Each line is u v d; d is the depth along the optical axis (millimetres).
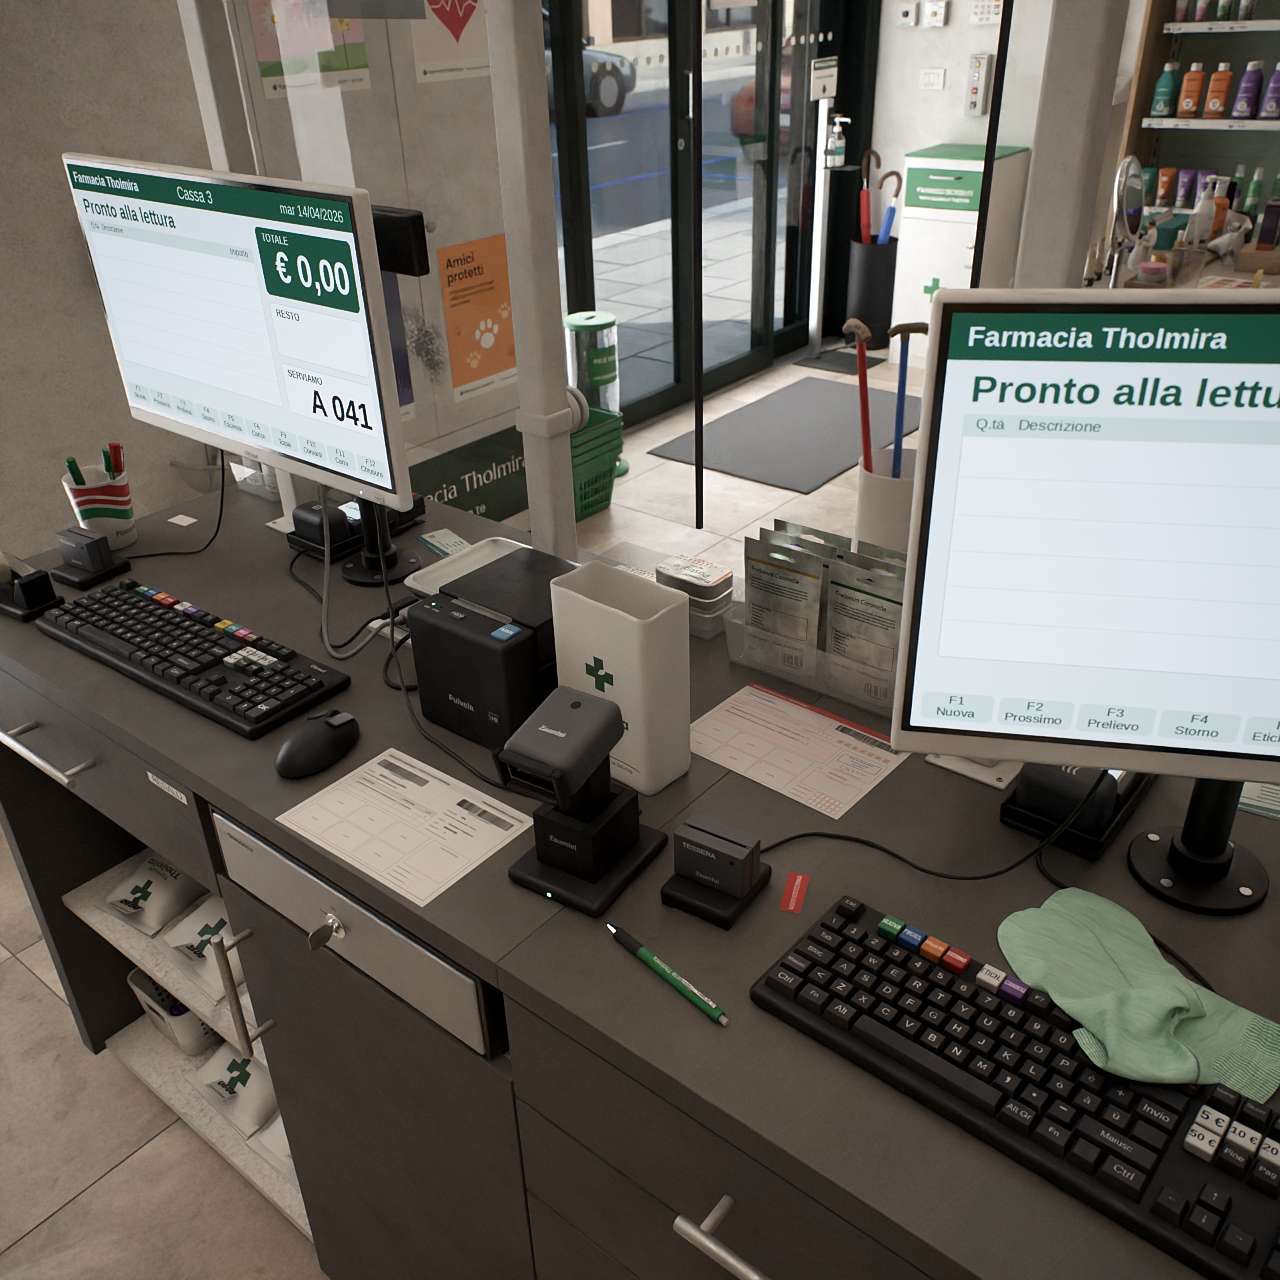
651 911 1002
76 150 2482
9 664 1440
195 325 1360
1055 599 753
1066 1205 757
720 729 1239
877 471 3170
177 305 1367
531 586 1234
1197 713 773
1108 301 661
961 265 5113
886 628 1221
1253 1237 709
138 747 1277
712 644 1399
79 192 1403
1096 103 860
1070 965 927
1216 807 969
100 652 1400
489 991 1004
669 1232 952
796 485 4242
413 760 1209
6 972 2262
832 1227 801
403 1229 1359
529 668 1167
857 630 1246
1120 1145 764
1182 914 980
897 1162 786
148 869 1827
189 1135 1925
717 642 1403
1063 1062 821
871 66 5338
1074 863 1038
